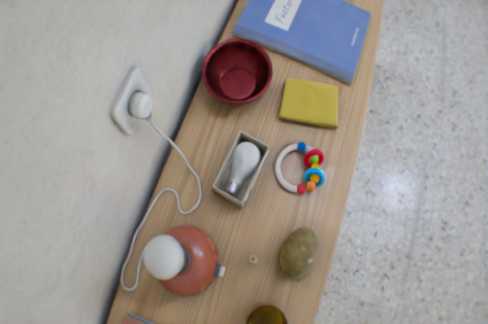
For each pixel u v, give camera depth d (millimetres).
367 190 1514
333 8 779
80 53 313
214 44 780
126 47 401
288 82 701
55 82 288
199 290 542
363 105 710
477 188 1522
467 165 1561
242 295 588
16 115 247
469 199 1503
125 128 455
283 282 596
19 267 298
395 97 1672
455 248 1426
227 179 652
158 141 627
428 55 1772
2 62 211
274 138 683
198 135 682
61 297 404
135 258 604
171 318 572
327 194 648
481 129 1630
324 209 639
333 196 647
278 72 731
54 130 310
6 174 252
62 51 283
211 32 725
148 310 575
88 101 357
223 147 675
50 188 329
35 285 335
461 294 1355
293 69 735
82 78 331
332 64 725
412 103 1665
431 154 1576
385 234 1451
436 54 1778
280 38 744
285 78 727
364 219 1473
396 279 1387
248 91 713
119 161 487
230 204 640
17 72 232
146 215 625
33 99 264
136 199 601
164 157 690
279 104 707
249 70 730
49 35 256
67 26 277
